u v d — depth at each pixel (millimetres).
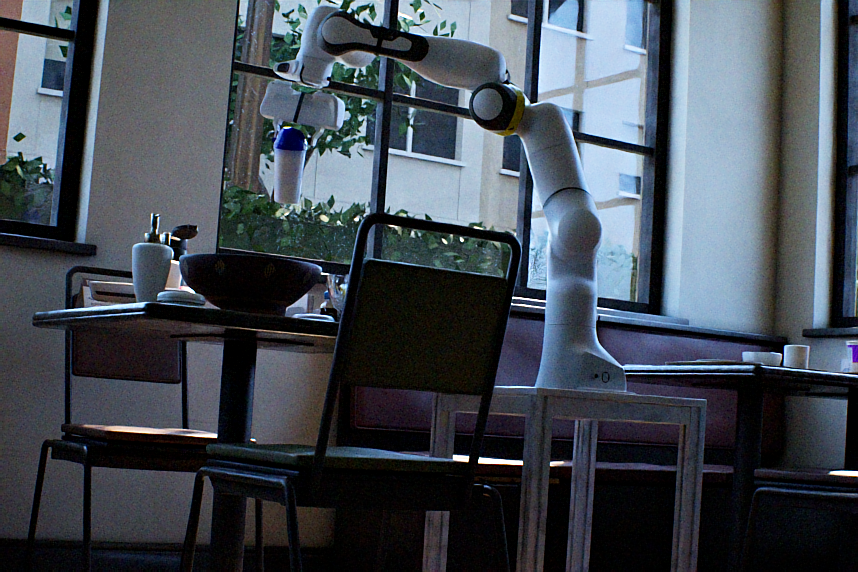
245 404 3120
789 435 5226
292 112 3288
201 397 4087
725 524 4510
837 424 5033
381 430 4297
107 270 3792
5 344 3782
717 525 4491
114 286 2995
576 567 3271
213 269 2859
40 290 3842
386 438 4379
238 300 2903
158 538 3994
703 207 5178
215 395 4111
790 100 5395
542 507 2763
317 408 4289
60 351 3866
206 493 4081
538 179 3080
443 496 2645
